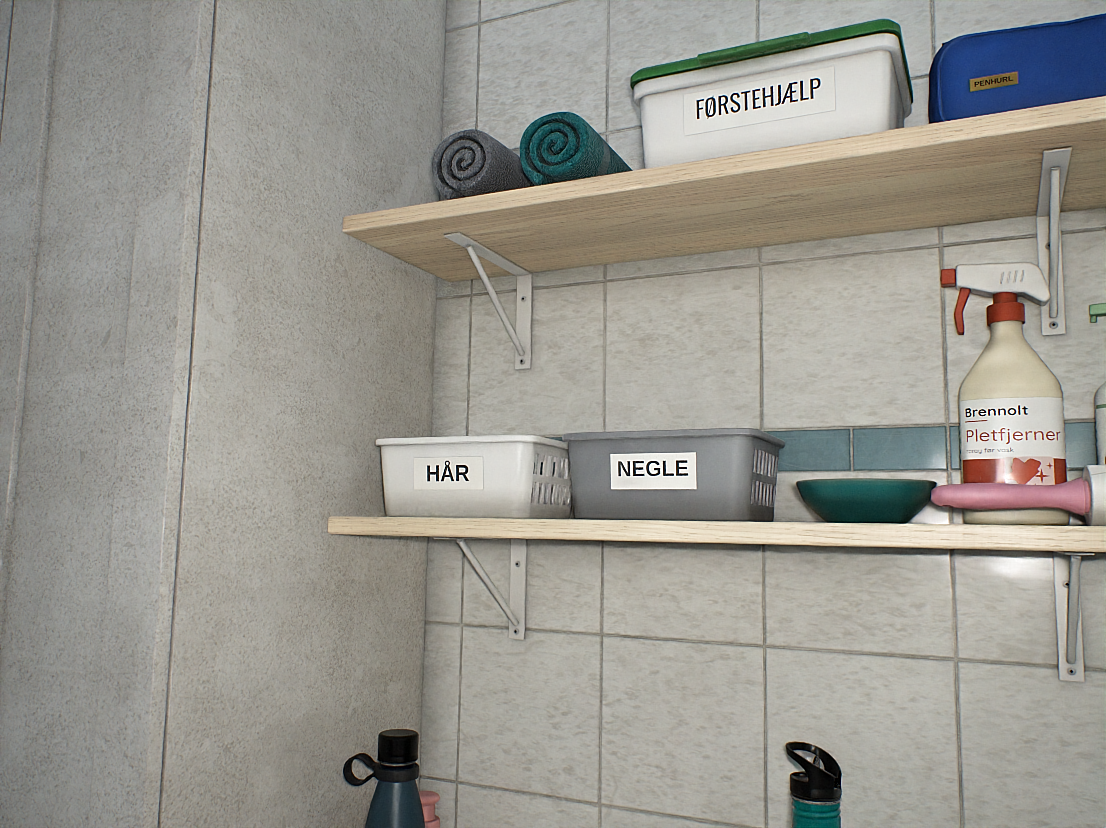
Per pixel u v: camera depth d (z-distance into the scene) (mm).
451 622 1244
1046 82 842
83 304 972
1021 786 938
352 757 1052
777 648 1059
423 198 1296
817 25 1127
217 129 952
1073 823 915
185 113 930
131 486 898
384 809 1017
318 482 1072
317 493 1070
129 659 871
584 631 1161
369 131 1187
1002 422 893
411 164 1272
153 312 914
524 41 1307
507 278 1271
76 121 1014
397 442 1066
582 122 976
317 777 1051
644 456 942
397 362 1224
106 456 930
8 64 1067
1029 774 936
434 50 1337
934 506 1005
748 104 933
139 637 869
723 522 858
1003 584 967
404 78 1264
